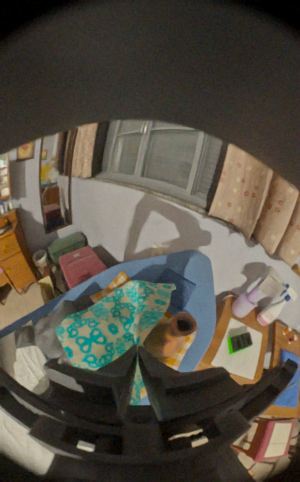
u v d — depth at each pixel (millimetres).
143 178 678
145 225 762
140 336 96
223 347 284
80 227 1559
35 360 67
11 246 486
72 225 1427
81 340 115
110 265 1282
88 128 573
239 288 509
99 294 273
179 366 156
